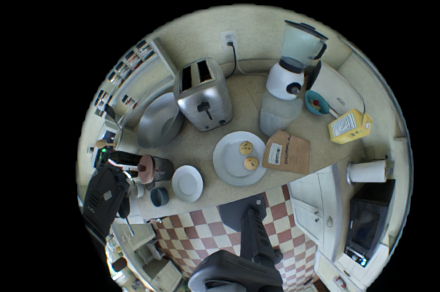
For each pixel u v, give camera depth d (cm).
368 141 31.2
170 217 123.5
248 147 34.0
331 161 36.1
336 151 36.4
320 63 19.6
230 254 22.8
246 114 36.5
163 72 19.3
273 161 34.4
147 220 41.8
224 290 13.9
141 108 28.5
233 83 37.2
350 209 33.3
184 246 121.7
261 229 61.2
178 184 34.6
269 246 43.3
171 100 29.2
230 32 11.1
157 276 58.0
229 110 29.4
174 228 122.9
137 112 28.5
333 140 34.9
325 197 51.8
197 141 36.0
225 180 34.0
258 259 31.4
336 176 37.7
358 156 36.5
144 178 23.3
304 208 84.8
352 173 32.9
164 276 70.9
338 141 34.2
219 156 34.6
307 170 35.4
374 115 17.4
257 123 36.4
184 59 18.7
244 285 16.5
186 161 35.7
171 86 29.2
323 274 84.9
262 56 27.6
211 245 122.6
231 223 99.3
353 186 35.8
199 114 24.4
